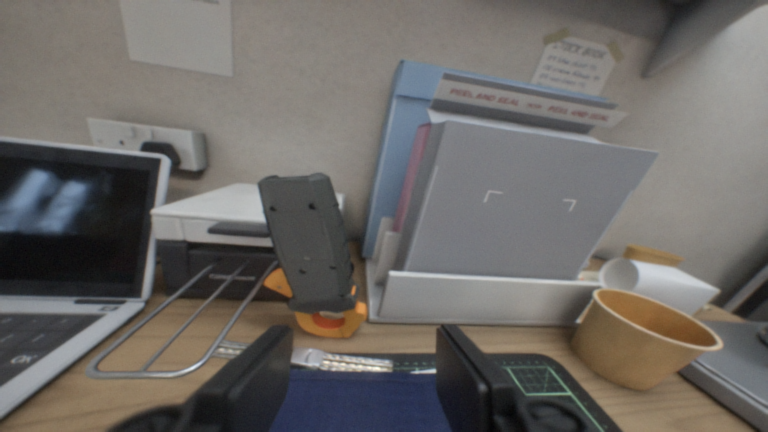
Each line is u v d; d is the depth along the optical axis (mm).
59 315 242
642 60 456
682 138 534
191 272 283
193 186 472
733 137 546
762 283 629
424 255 285
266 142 451
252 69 401
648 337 231
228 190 361
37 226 253
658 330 283
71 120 405
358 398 206
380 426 187
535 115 317
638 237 645
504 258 299
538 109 309
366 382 220
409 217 300
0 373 185
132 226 267
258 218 265
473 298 298
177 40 374
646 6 419
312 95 426
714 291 382
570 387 246
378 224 421
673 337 269
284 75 409
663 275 404
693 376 271
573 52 437
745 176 595
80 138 418
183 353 230
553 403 50
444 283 283
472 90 287
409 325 306
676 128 522
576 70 451
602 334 263
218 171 464
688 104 502
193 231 262
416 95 335
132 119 414
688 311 401
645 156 259
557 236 293
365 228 449
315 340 265
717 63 473
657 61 446
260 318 285
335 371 227
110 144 392
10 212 249
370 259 445
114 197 264
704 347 215
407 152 372
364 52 406
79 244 260
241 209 284
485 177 250
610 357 258
